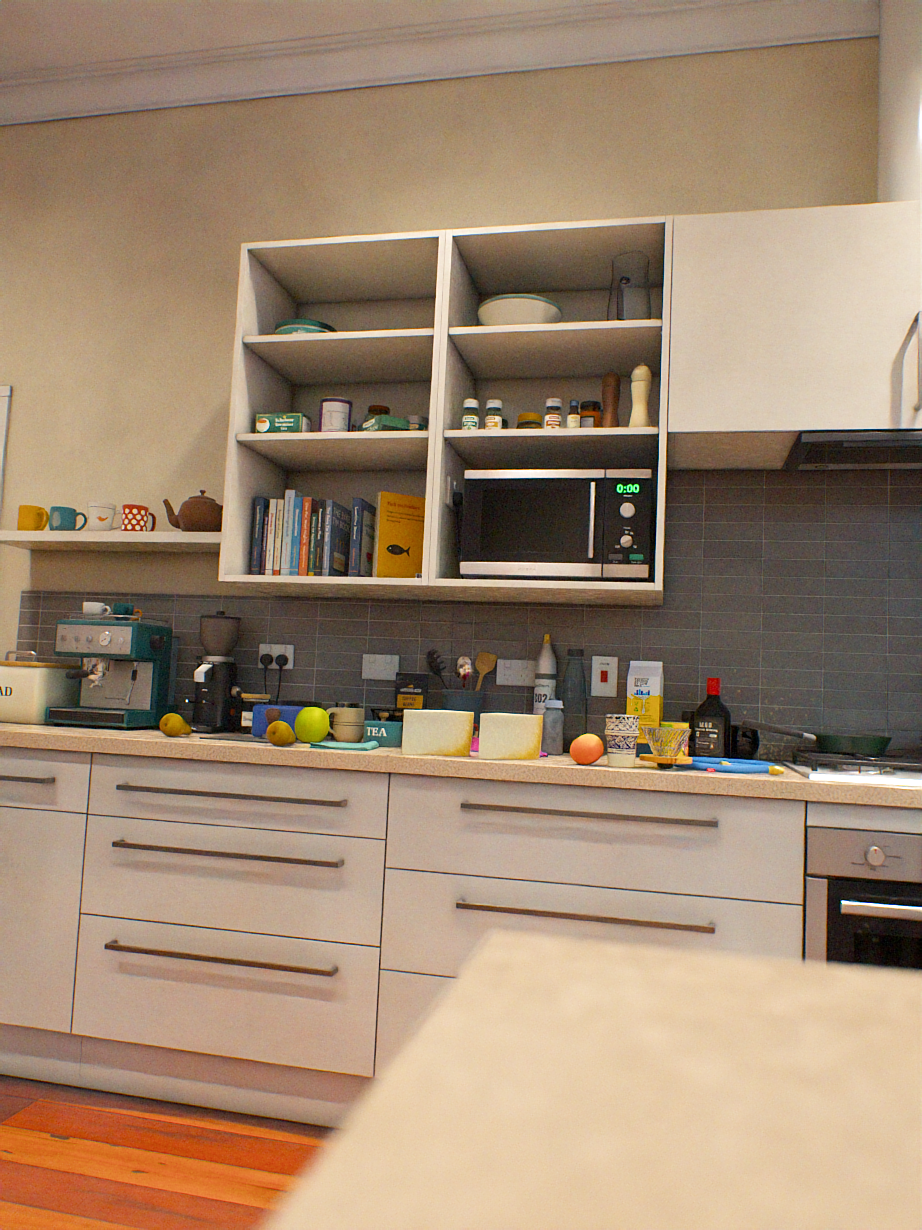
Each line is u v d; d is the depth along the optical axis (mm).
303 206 3052
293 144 3081
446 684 2799
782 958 1985
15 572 3168
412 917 2166
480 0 2766
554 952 564
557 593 2480
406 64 2985
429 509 2448
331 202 3032
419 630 2832
